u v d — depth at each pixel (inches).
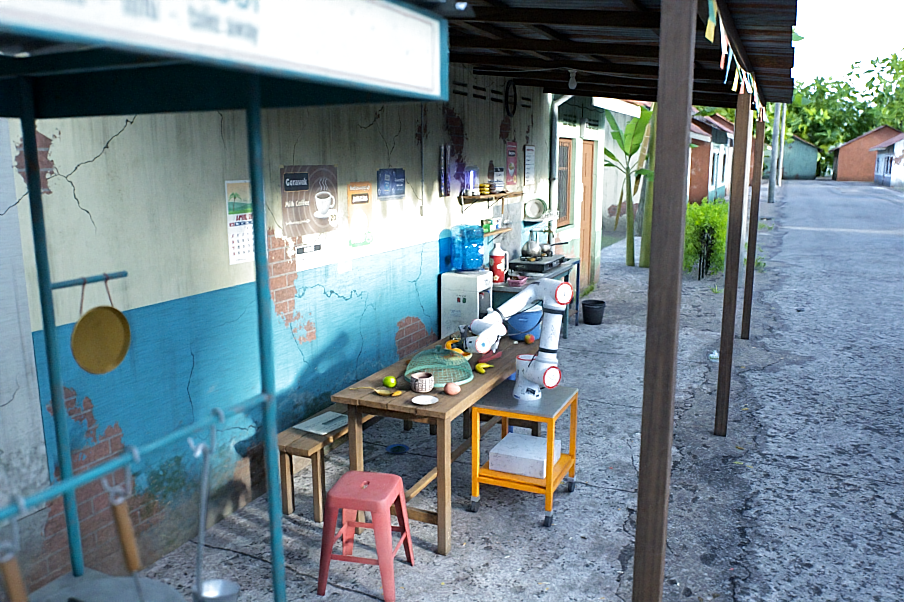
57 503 112.80
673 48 72.88
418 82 48.07
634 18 110.96
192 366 137.30
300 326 167.58
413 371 150.23
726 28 107.97
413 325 219.50
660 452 80.80
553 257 284.53
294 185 161.57
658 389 79.65
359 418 138.70
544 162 323.83
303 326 168.64
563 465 153.42
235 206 144.78
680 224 75.64
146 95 63.41
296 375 167.62
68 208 110.89
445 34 51.20
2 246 101.79
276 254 157.84
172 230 130.37
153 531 131.39
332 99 55.67
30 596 62.81
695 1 72.71
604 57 189.30
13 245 103.27
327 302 176.84
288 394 165.39
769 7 105.46
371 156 190.35
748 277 291.09
